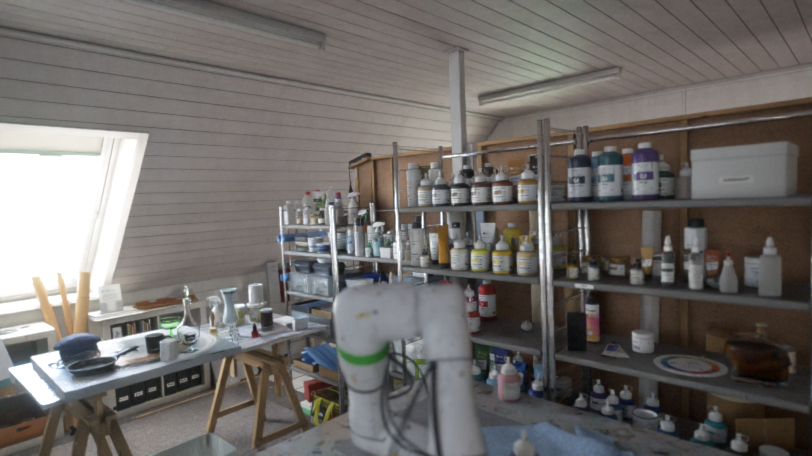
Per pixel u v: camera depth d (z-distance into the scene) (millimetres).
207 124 3422
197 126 3388
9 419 3598
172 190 3669
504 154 2842
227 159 3753
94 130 2985
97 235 3913
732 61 3615
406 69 3387
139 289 4254
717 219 2149
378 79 3634
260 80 3408
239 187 4043
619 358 1881
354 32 2605
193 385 4255
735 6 2507
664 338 2333
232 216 4250
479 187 2180
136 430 3587
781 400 1480
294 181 4380
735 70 3904
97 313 3838
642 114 4620
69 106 2816
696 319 2236
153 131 3226
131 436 3497
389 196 3514
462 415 974
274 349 3032
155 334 2696
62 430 3546
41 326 3597
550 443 1596
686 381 1647
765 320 2064
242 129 3627
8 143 3048
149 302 4112
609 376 2527
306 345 5129
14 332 3452
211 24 2419
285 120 3800
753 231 2066
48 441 2643
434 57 3135
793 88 3874
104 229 3817
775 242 2020
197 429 3550
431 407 971
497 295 2952
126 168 3382
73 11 2217
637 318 2409
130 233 3742
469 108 4993
